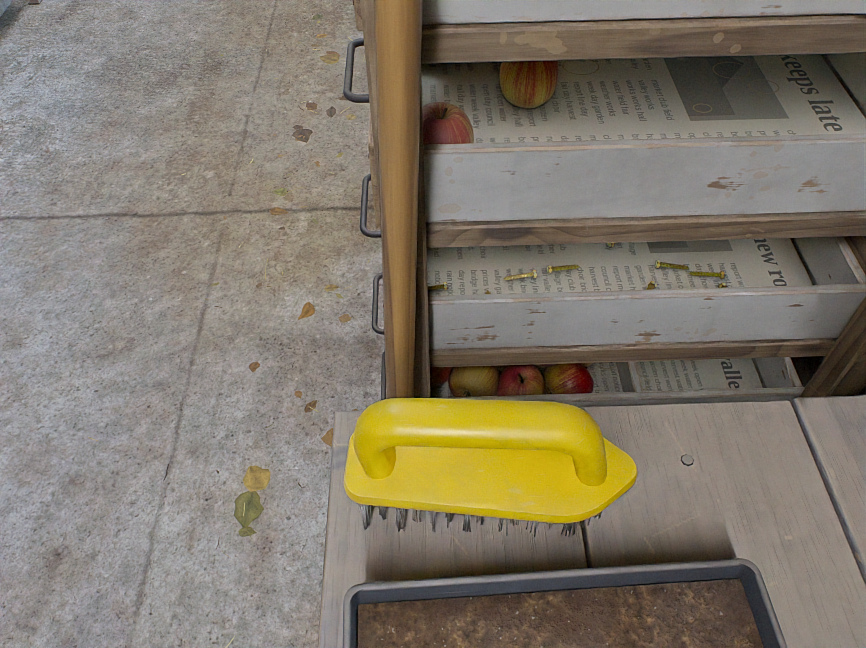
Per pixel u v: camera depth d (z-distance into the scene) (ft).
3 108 7.172
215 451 4.659
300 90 7.326
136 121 7.008
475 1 1.750
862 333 2.622
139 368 5.093
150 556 4.216
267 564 4.178
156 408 4.876
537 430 1.186
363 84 7.385
